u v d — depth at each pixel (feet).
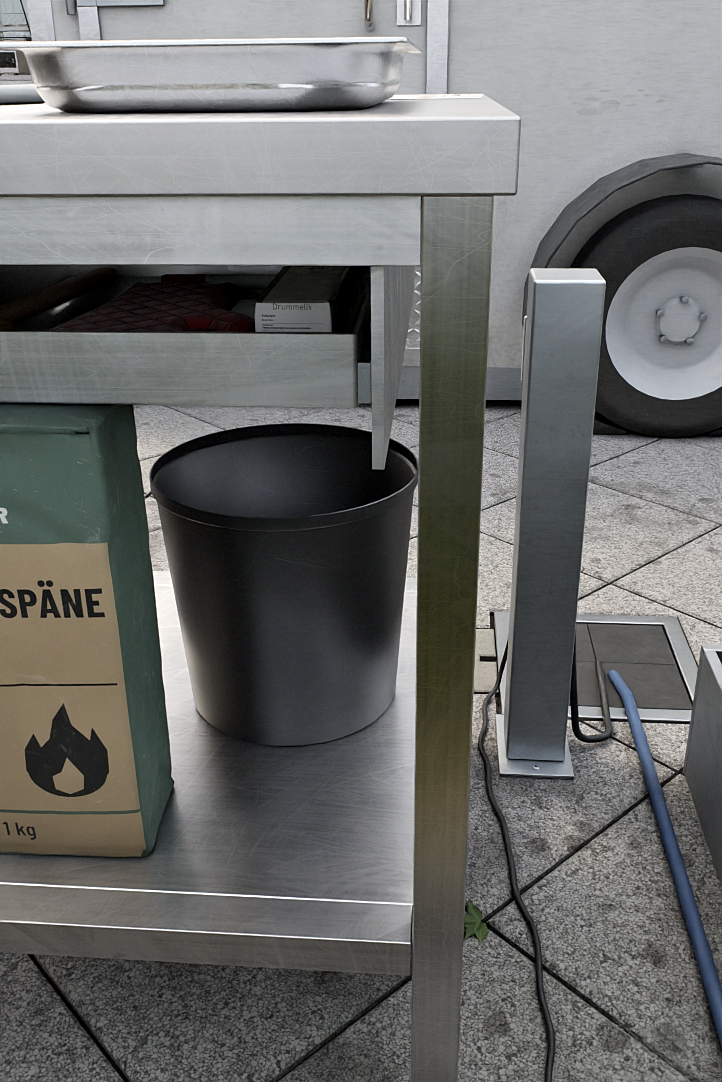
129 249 1.944
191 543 3.111
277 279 2.781
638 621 5.786
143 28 8.344
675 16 8.002
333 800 3.127
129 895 2.772
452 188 1.801
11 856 2.916
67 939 2.701
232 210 1.899
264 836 2.982
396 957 2.632
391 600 3.330
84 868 2.869
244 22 8.265
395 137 1.774
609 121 8.353
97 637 2.593
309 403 2.420
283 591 3.081
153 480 3.339
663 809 4.212
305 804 3.111
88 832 2.858
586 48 8.145
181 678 3.770
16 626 2.581
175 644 3.997
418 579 2.174
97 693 2.667
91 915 2.708
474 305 1.923
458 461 2.055
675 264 8.176
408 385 9.412
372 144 1.782
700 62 8.121
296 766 3.282
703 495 7.502
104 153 1.824
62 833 2.867
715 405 8.461
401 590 3.404
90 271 3.740
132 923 2.681
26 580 2.525
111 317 2.884
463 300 1.920
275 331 2.538
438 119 1.757
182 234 1.924
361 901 2.745
